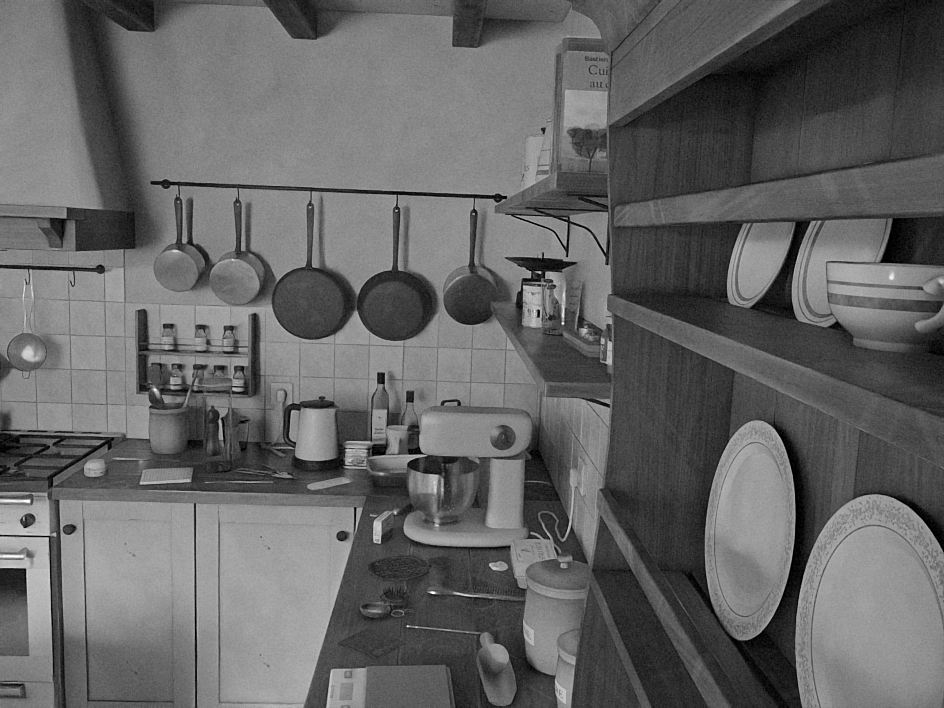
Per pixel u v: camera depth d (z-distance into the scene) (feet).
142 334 10.045
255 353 10.226
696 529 3.661
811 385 1.553
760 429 3.146
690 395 3.577
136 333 9.908
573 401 7.936
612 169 3.434
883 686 2.197
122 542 8.607
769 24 1.747
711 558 3.436
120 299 10.089
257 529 8.643
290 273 9.817
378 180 10.046
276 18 9.748
